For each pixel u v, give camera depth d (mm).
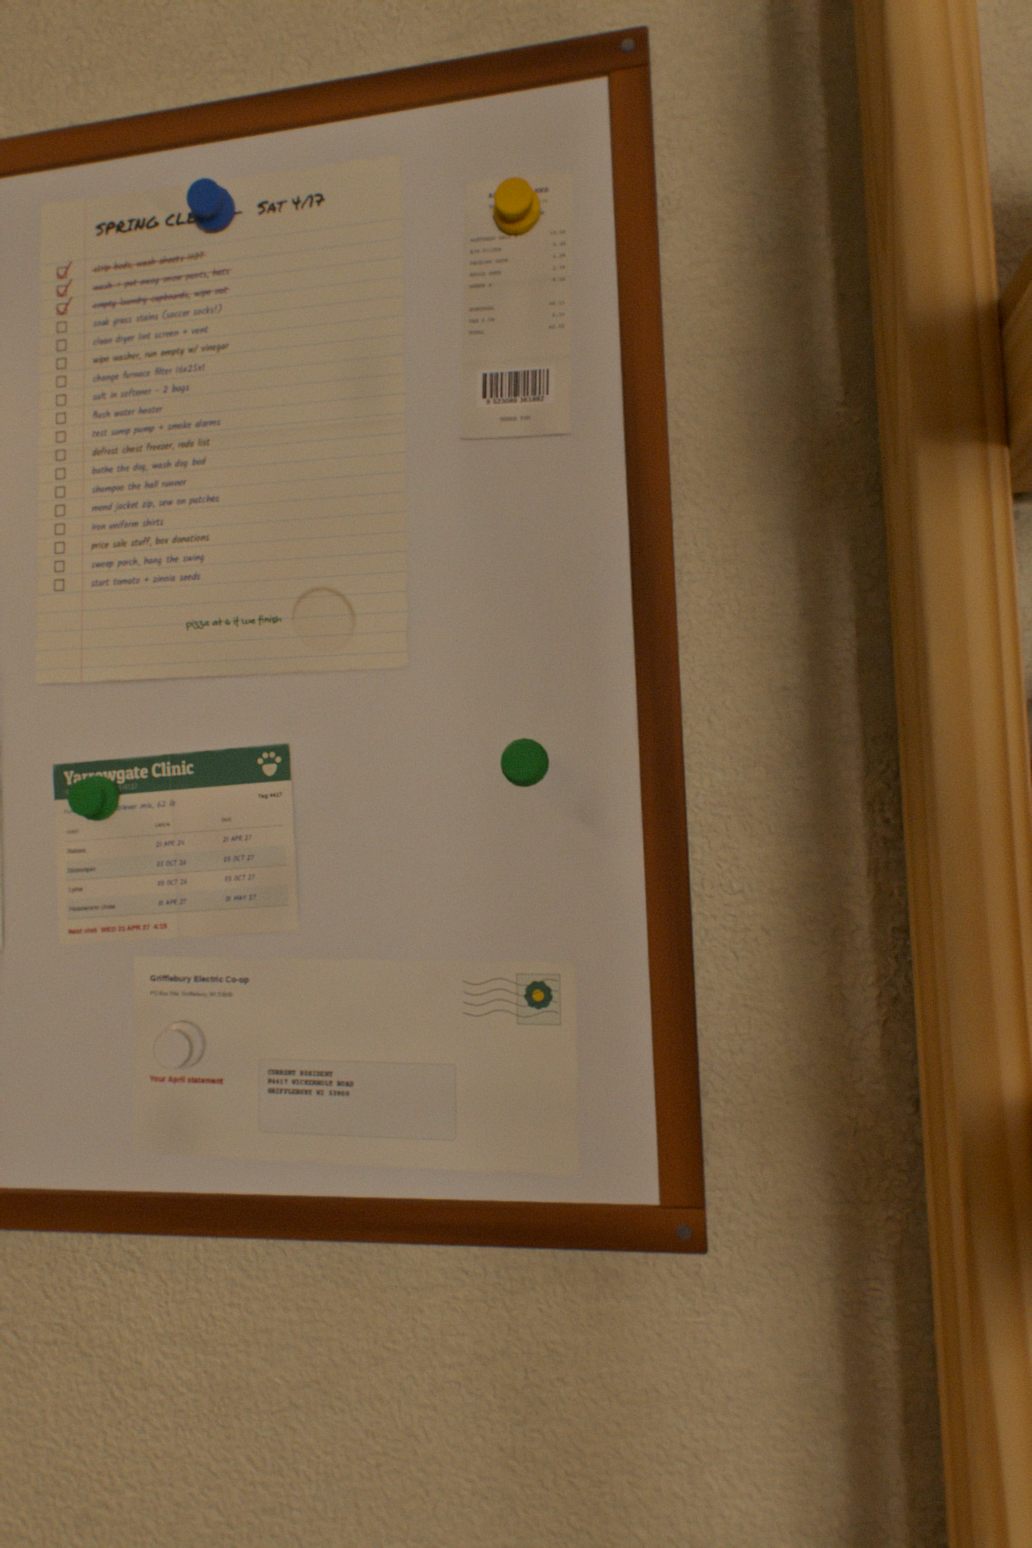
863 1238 465
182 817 524
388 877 503
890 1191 464
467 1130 489
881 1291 462
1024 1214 382
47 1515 528
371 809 507
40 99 574
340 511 517
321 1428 505
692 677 492
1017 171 477
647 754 480
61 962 532
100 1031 526
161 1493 518
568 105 508
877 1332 461
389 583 510
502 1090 487
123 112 564
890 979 468
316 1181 502
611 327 498
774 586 487
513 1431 488
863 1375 461
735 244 499
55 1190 524
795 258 494
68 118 570
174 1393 519
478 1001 491
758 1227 473
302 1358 508
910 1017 466
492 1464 489
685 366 500
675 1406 475
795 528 487
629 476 488
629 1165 475
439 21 533
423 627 507
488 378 507
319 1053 504
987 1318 382
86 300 550
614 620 490
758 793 483
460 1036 492
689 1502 472
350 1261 507
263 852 515
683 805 476
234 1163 510
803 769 480
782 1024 476
